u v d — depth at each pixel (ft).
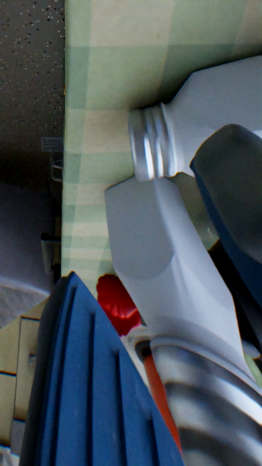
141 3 0.361
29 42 3.642
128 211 0.492
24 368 3.703
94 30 0.388
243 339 0.453
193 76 0.388
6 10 3.443
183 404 0.331
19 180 5.348
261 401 0.331
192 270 0.373
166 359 0.347
